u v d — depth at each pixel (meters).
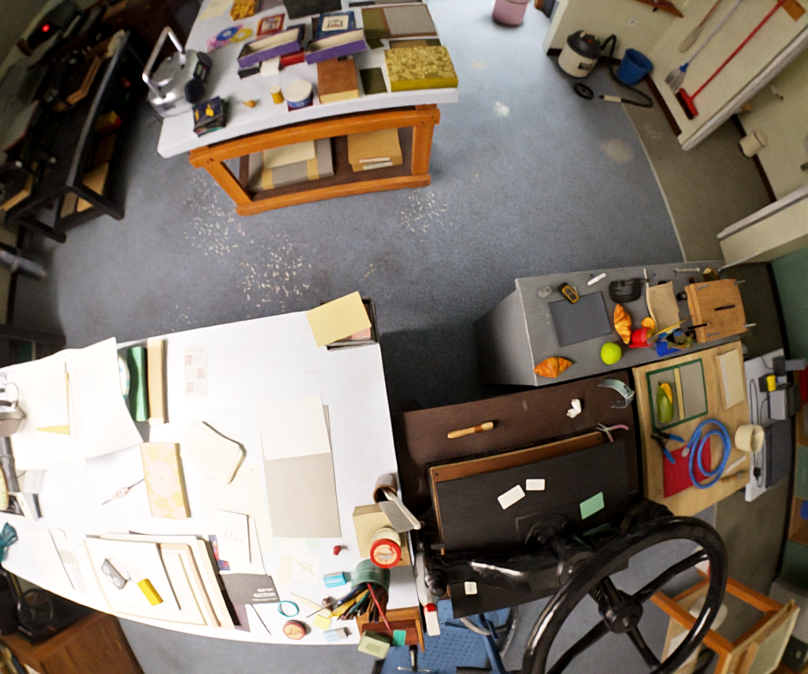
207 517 0.867
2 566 0.810
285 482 0.885
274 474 0.888
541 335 1.008
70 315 1.783
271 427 0.905
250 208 1.726
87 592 0.797
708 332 0.941
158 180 1.914
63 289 1.810
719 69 1.284
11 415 0.729
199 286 1.807
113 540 0.801
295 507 0.876
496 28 2.124
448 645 1.369
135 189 1.909
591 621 1.530
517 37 2.111
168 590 0.775
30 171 1.206
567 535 0.611
